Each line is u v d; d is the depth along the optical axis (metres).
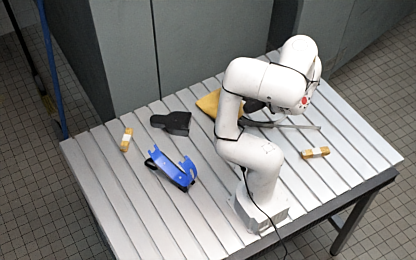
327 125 1.474
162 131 1.479
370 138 1.441
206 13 1.587
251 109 1.279
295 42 0.962
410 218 2.100
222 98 1.012
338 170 1.379
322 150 1.393
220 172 1.387
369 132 1.454
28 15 2.850
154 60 1.548
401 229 2.071
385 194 2.172
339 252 1.995
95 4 1.276
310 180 1.363
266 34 1.963
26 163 2.325
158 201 1.337
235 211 1.306
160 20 1.449
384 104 2.475
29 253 2.056
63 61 2.722
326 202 1.327
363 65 2.639
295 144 1.436
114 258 1.798
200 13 1.564
